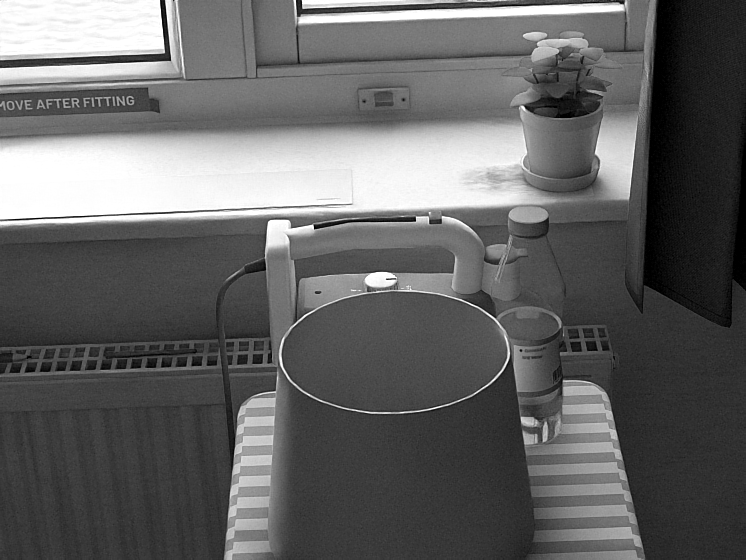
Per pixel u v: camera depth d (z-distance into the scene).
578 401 1.603
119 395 1.926
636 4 2.040
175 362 1.927
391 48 2.064
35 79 2.069
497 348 1.420
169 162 2.011
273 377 1.917
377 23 2.048
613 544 1.424
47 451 1.964
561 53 1.874
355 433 1.308
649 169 1.824
